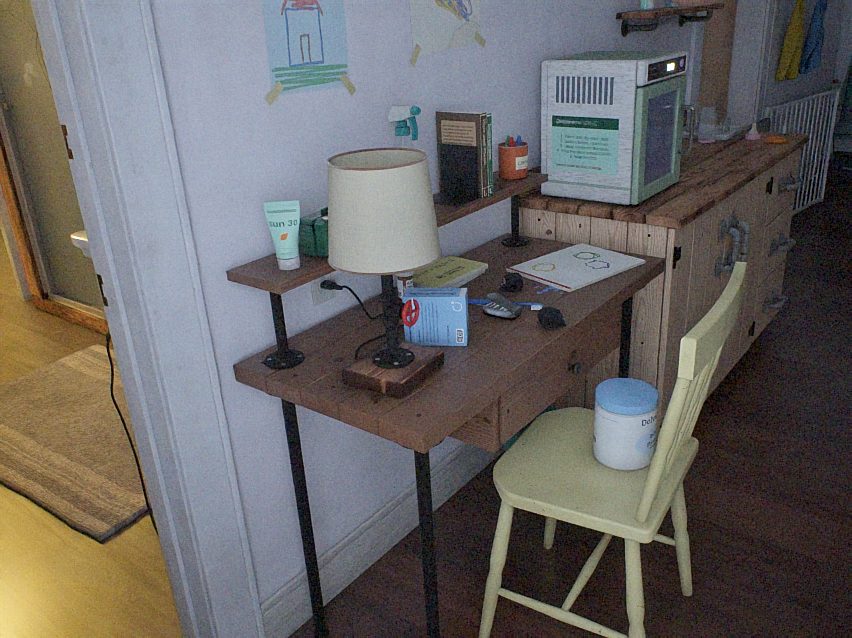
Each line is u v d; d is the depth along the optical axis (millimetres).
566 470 1605
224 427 1507
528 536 2091
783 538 2030
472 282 1842
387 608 1872
